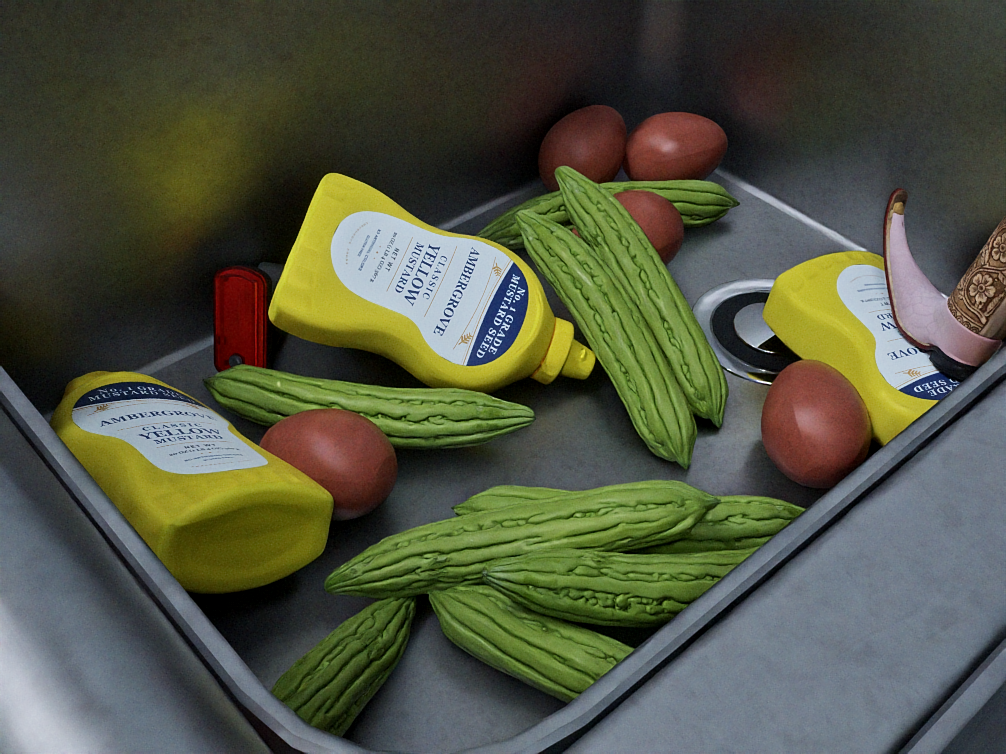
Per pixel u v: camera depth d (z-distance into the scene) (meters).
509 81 0.769
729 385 0.691
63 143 0.568
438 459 0.638
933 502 0.191
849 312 0.660
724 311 0.742
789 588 0.177
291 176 0.681
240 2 0.594
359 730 0.515
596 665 0.506
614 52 0.829
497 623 0.522
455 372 0.636
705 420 0.668
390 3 0.663
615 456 0.645
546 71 0.789
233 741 0.145
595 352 0.667
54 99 0.552
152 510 0.488
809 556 0.182
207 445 0.543
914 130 0.724
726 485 0.632
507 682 0.536
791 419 0.604
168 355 0.688
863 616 0.173
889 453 0.199
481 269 0.652
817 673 0.166
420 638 0.552
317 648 0.500
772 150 0.819
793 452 0.603
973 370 0.612
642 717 0.160
